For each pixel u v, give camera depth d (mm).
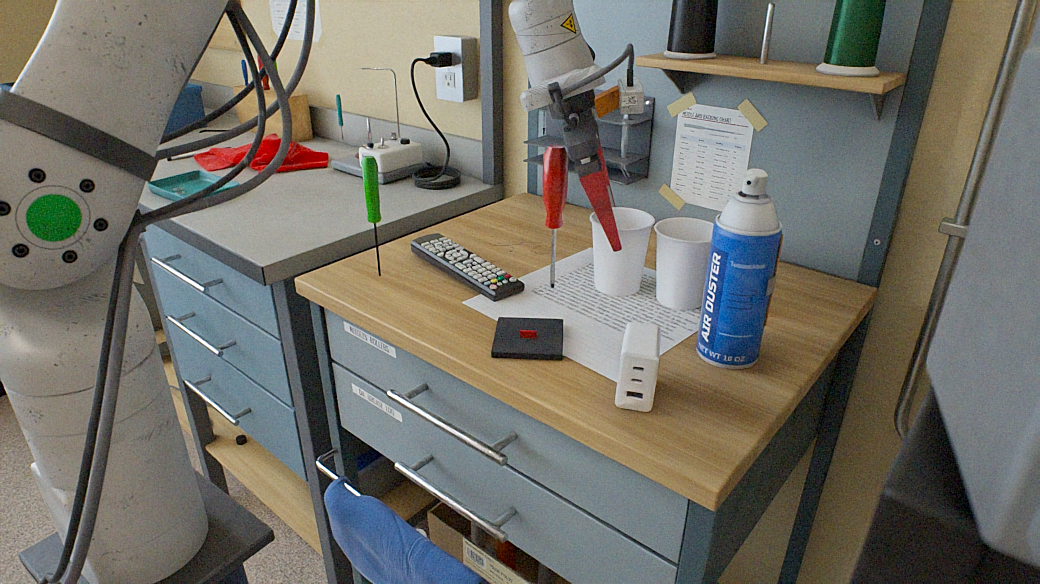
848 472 1016
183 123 1687
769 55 845
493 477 759
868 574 146
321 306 891
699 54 832
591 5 990
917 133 772
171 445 458
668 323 764
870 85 687
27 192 330
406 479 1460
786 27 820
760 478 762
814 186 863
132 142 363
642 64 854
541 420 636
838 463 1022
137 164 368
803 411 844
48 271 349
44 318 396
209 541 505
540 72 713
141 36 349
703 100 925
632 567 651
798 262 912
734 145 916
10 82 1788
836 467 1027
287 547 1536
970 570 130
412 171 1318
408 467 809
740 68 773
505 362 691
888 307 895
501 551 1149
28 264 340
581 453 644
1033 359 108
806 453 1054
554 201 780
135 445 428
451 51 1211
